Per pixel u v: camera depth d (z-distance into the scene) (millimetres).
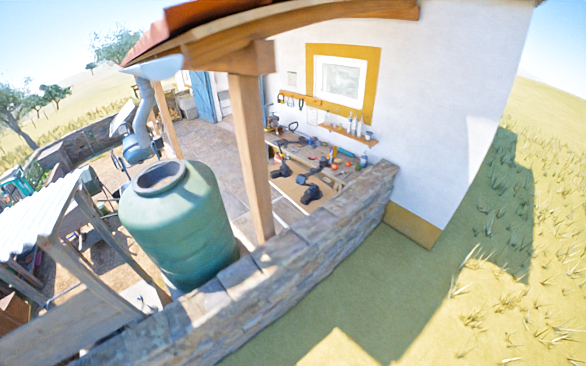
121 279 2221
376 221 2738
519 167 3700
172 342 997
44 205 732
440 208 2095
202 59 641
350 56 2119
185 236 1146
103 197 3590
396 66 1795
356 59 2123
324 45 2287
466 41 1190
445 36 1300
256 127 1089
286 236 1617
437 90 1604
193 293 1275
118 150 5363
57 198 730
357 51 2023
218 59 953
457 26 1178
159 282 2237
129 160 3030
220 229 1405
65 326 699
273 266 1403
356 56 2065
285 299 1795
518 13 769
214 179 1340
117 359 851
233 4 538
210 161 4402
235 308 1285
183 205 1107
